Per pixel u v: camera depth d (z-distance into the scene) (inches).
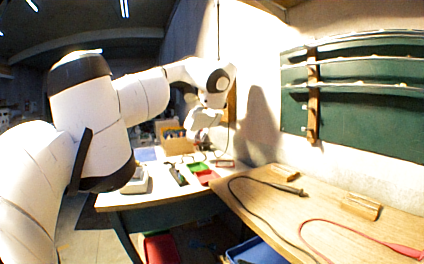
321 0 10.55
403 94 5.88
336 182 12.76
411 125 5.43
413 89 4.35
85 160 5.68
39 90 107.93
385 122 7.87
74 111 4.84
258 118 23.63
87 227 36.19
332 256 5.21
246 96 25.73
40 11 24.36
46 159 3.12
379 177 8.41
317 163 15.02
